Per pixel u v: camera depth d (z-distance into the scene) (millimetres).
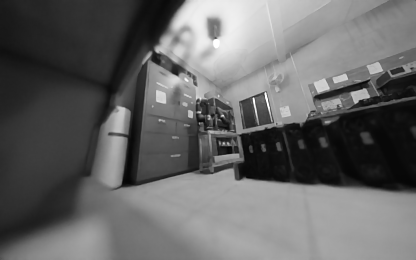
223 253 326
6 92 176
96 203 270
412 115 644
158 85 1796
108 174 1194
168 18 314
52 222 183
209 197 749
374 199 538
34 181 178
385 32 2179
